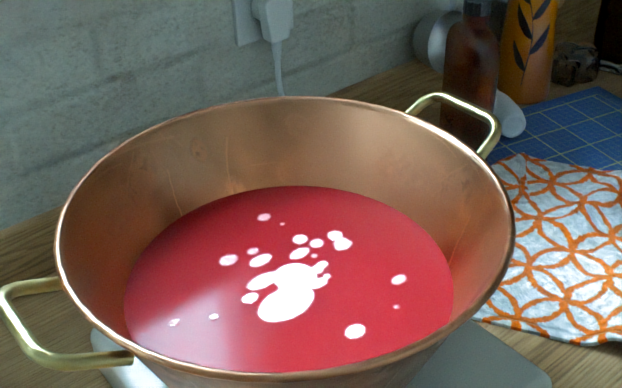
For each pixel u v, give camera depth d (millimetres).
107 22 733
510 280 766
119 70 765
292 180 704
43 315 752
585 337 698
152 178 648
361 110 675
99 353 442
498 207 551
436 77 1085
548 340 703
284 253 625
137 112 801
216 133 681
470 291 536
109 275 576
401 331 547
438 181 631
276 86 913
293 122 692
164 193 657
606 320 701
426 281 591
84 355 436
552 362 681
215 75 846
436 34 1046
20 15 676
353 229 649
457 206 609
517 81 1060
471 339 619
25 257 773
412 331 547
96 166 601
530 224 837
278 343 541
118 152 622
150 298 585
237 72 865
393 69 1029
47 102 730
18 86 704
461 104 652
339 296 580
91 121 770
